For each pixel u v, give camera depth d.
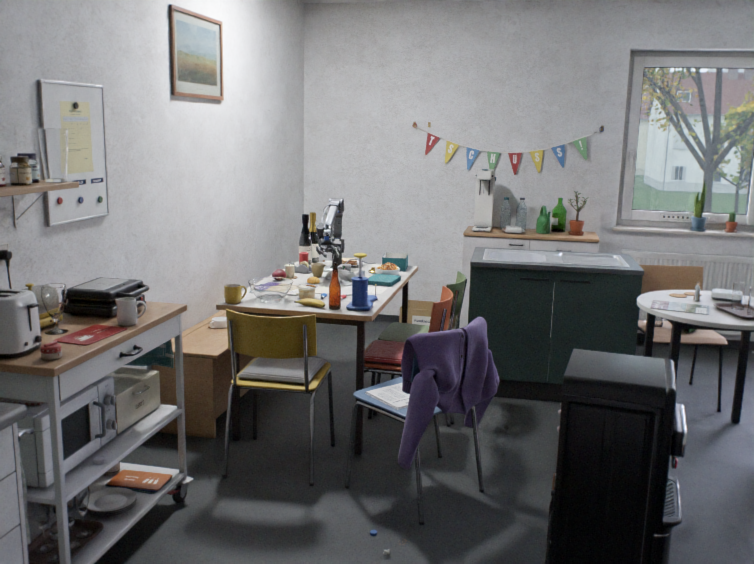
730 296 4.071
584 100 5.747
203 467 3.616
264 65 5.284
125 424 2.942
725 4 5.420
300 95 6.107
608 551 2.094
